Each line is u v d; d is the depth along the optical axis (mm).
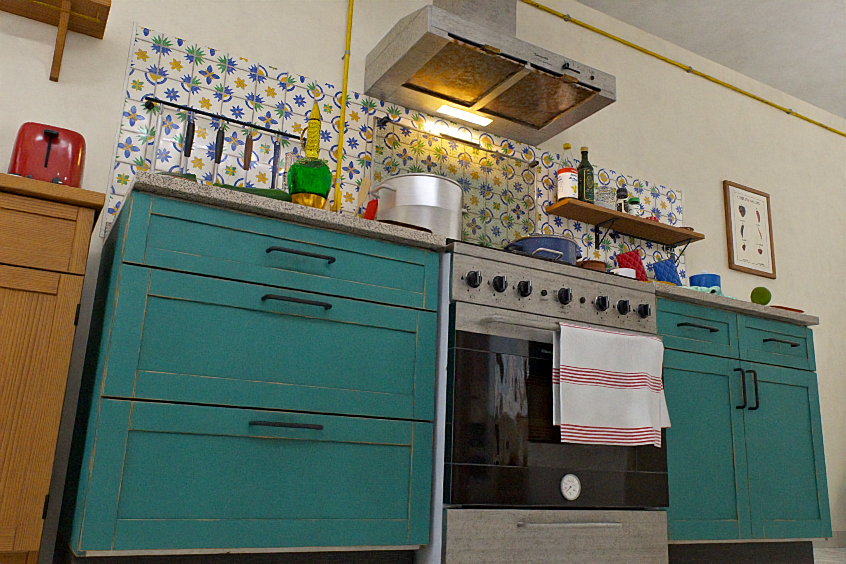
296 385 1710
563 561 1916
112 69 2237
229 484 1595
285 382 1704
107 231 2041
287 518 1642
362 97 2668
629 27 3521
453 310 1903
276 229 1763
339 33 2679
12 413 1563
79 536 1445
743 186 3683
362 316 1832
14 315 1602
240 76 2442
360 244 1870
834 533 3510
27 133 1777
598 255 3104
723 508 2343
